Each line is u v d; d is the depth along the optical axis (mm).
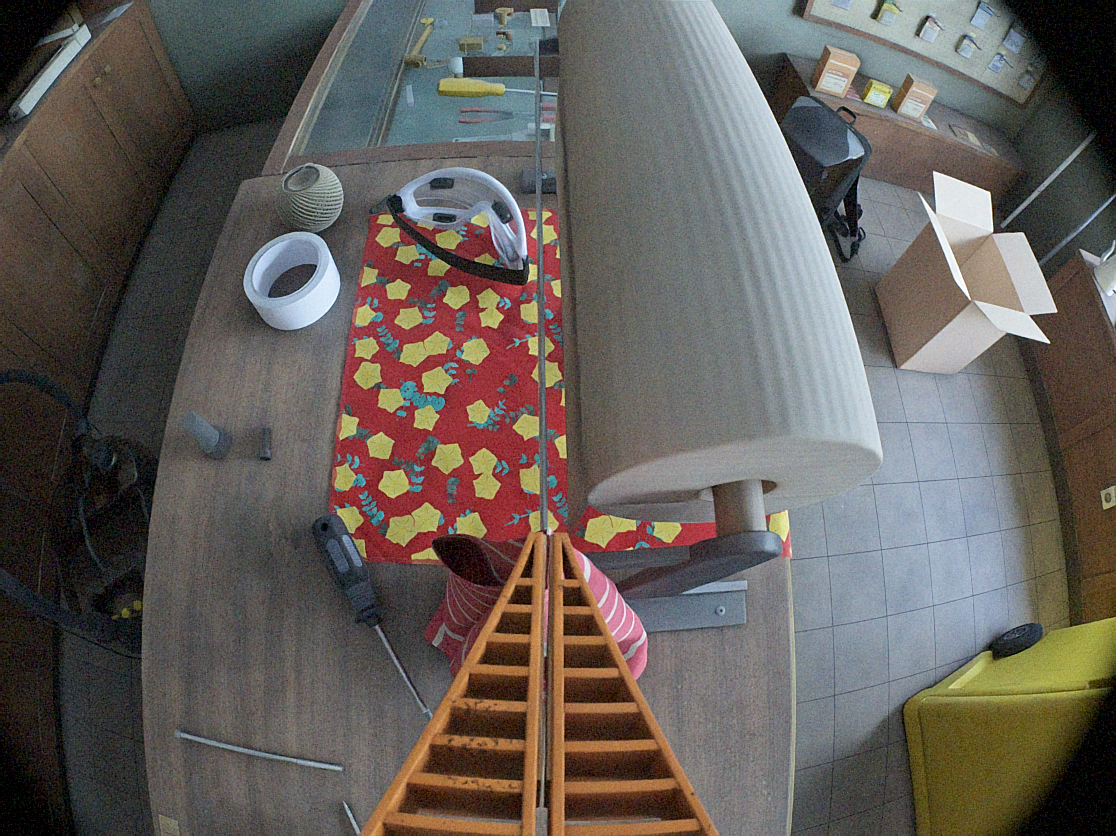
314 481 504
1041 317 1557
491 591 273
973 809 845
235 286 581
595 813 101
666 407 208
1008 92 1493
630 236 243
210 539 478
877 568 1392
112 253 1495
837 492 267
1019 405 1613
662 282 225
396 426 525
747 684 448
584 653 131
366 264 591
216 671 432
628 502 268
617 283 243
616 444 224
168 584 458
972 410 1592
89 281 1393
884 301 1689
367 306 571
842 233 1837
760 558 247
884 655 1298
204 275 1680
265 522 487
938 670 1272
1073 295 1347
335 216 597
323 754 413
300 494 499
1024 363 1682
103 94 1211
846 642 1316
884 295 1686
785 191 238
